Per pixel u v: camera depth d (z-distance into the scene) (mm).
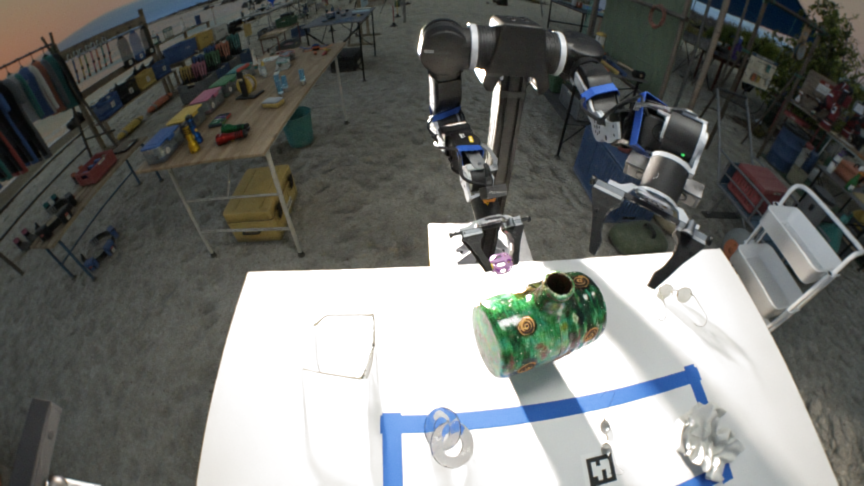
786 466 340
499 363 449
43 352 1162
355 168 2324
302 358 601
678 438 436
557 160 2406
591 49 564
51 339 1234
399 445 492
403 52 4521
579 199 2083
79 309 1418
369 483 445
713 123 3357
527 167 2328
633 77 1866
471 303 690
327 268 1700
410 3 9226
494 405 539
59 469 759
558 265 757
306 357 602
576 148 2549
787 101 2134
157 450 967
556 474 443
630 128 437
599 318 466
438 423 519
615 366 573
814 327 1232
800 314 1319
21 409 887
